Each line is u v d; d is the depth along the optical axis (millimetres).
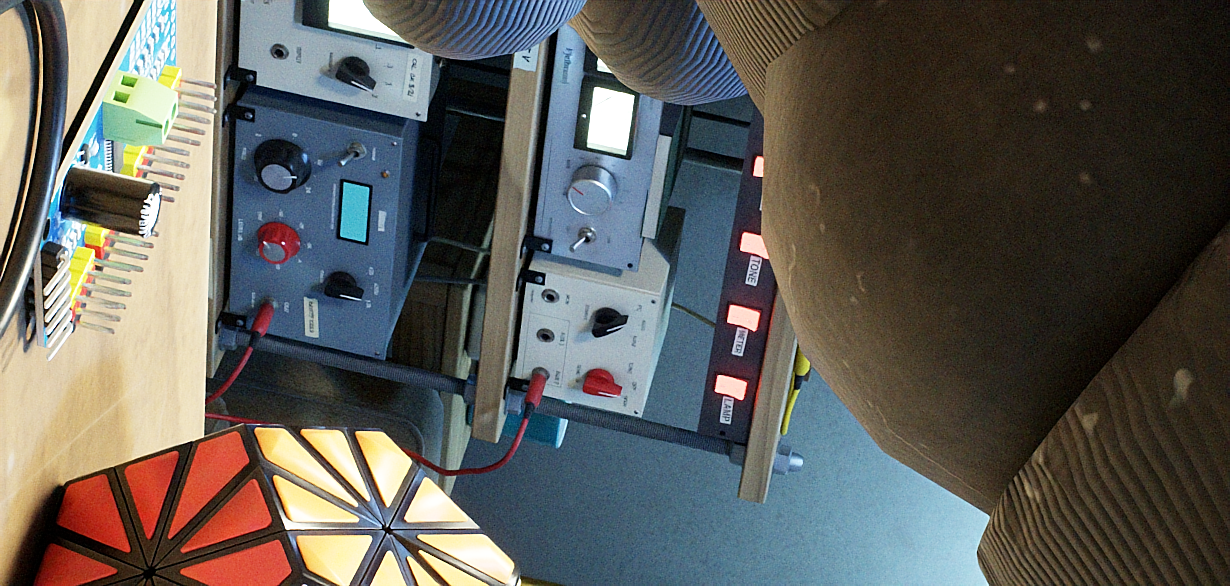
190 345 553
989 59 86
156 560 462
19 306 436
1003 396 88
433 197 2738
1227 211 85
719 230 3307
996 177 86
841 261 90
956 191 87
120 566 465
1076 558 87
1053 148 85
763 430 2691
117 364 501
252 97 2611
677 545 3617
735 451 2741
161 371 535
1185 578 84
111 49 455
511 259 2625
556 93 2528
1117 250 85
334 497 471
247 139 2624
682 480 3550
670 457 3531
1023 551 89
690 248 3331
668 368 3446
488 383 2721
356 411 2963
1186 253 85
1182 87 86
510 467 3591
